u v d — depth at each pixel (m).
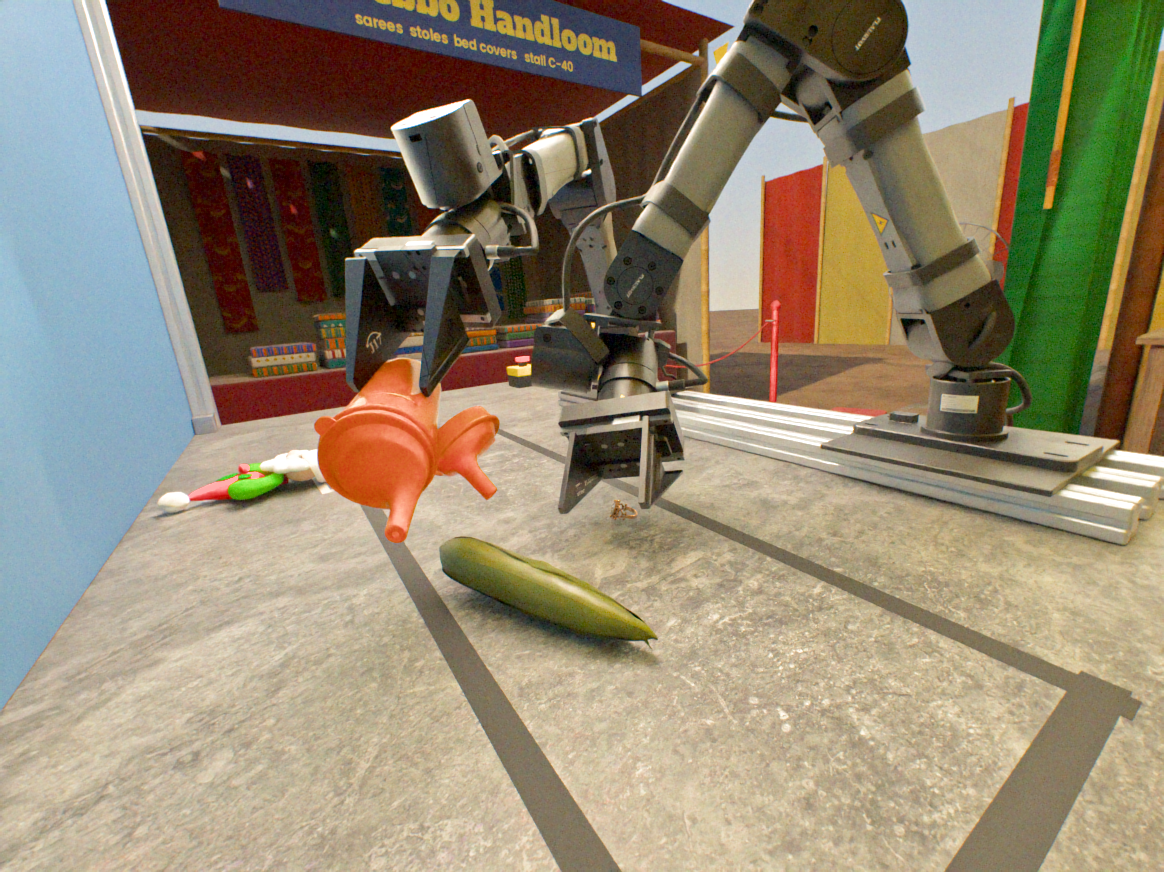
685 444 0.681
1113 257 1.863
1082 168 1.625
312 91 3.505
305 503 0.563
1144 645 0.259
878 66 0.378
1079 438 0.477
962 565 0.344
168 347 0.948
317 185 4.386
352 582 0.382
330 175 4.396
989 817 0.182
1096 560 0.338
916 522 0.410
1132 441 1.687
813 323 9.484
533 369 0.472
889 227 0.436
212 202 3.988
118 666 0.304
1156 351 1.602
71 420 0.448
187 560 0.442
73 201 0.597
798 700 0.241
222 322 4.257
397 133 0.378
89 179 0.686
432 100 3.742
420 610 0.338
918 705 0.233
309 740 0.239
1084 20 1.555
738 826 0.186
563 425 0.431
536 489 0.552
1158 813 0.180
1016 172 6.611
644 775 0.208
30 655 0.310
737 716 0.234
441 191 0.398
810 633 0.287
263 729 0.248
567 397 0.994
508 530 0.453
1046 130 1.633
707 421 0.677
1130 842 0.171
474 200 0.438
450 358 0.379
